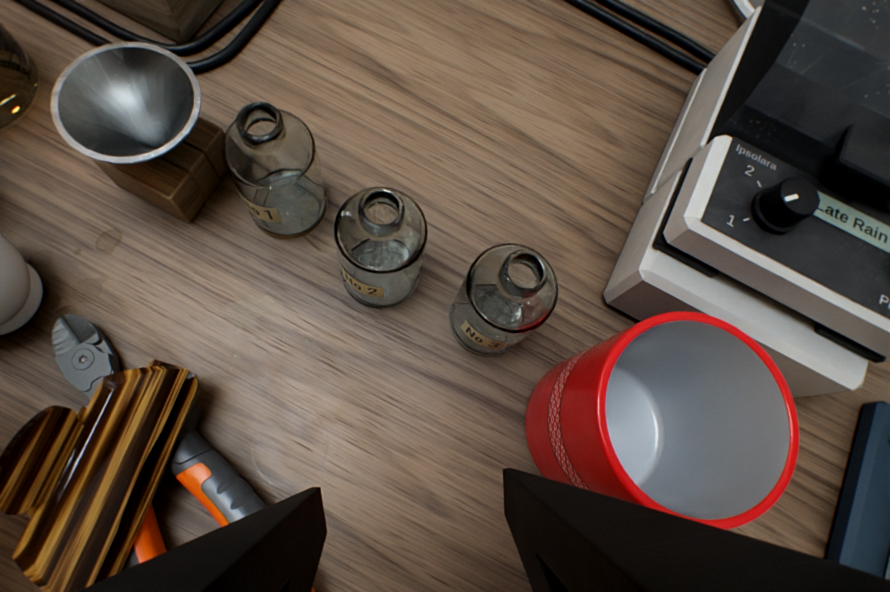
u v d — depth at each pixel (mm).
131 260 271
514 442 269
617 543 54
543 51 335
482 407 272
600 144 322
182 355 262
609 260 302
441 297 285
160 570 57
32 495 186
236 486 230
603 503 67
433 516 256
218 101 301
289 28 319
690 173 245
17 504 181
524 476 86
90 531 196
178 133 235
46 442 187
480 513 258
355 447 260
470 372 276
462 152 309
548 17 343
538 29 340
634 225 298
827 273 220
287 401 262
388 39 325
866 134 217
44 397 250
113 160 220
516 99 323
